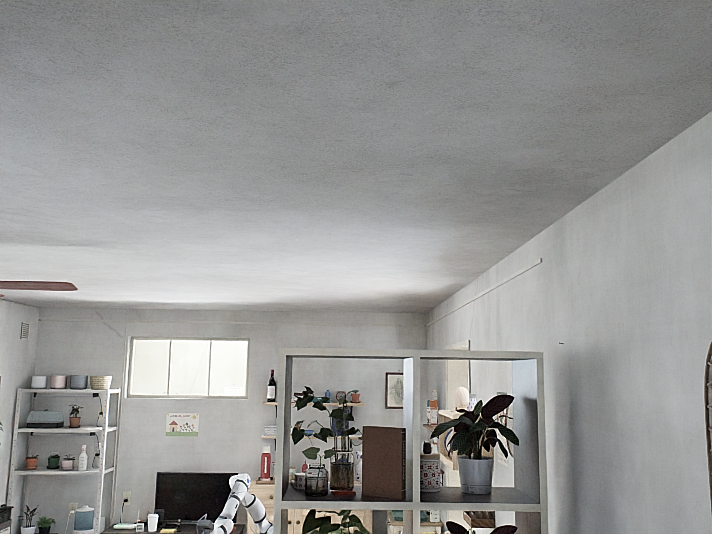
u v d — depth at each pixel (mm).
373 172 2178
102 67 1460
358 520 2648
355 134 1838
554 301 2828
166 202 2599
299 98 1605
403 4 1195
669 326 1842
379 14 1229
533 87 1528
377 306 6362
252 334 6902
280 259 3844
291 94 1583
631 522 2062
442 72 1458
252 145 1938
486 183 2285
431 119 1724
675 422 1802
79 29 1301
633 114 1677
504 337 3676
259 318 6927
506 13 1221
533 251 3149
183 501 6462
